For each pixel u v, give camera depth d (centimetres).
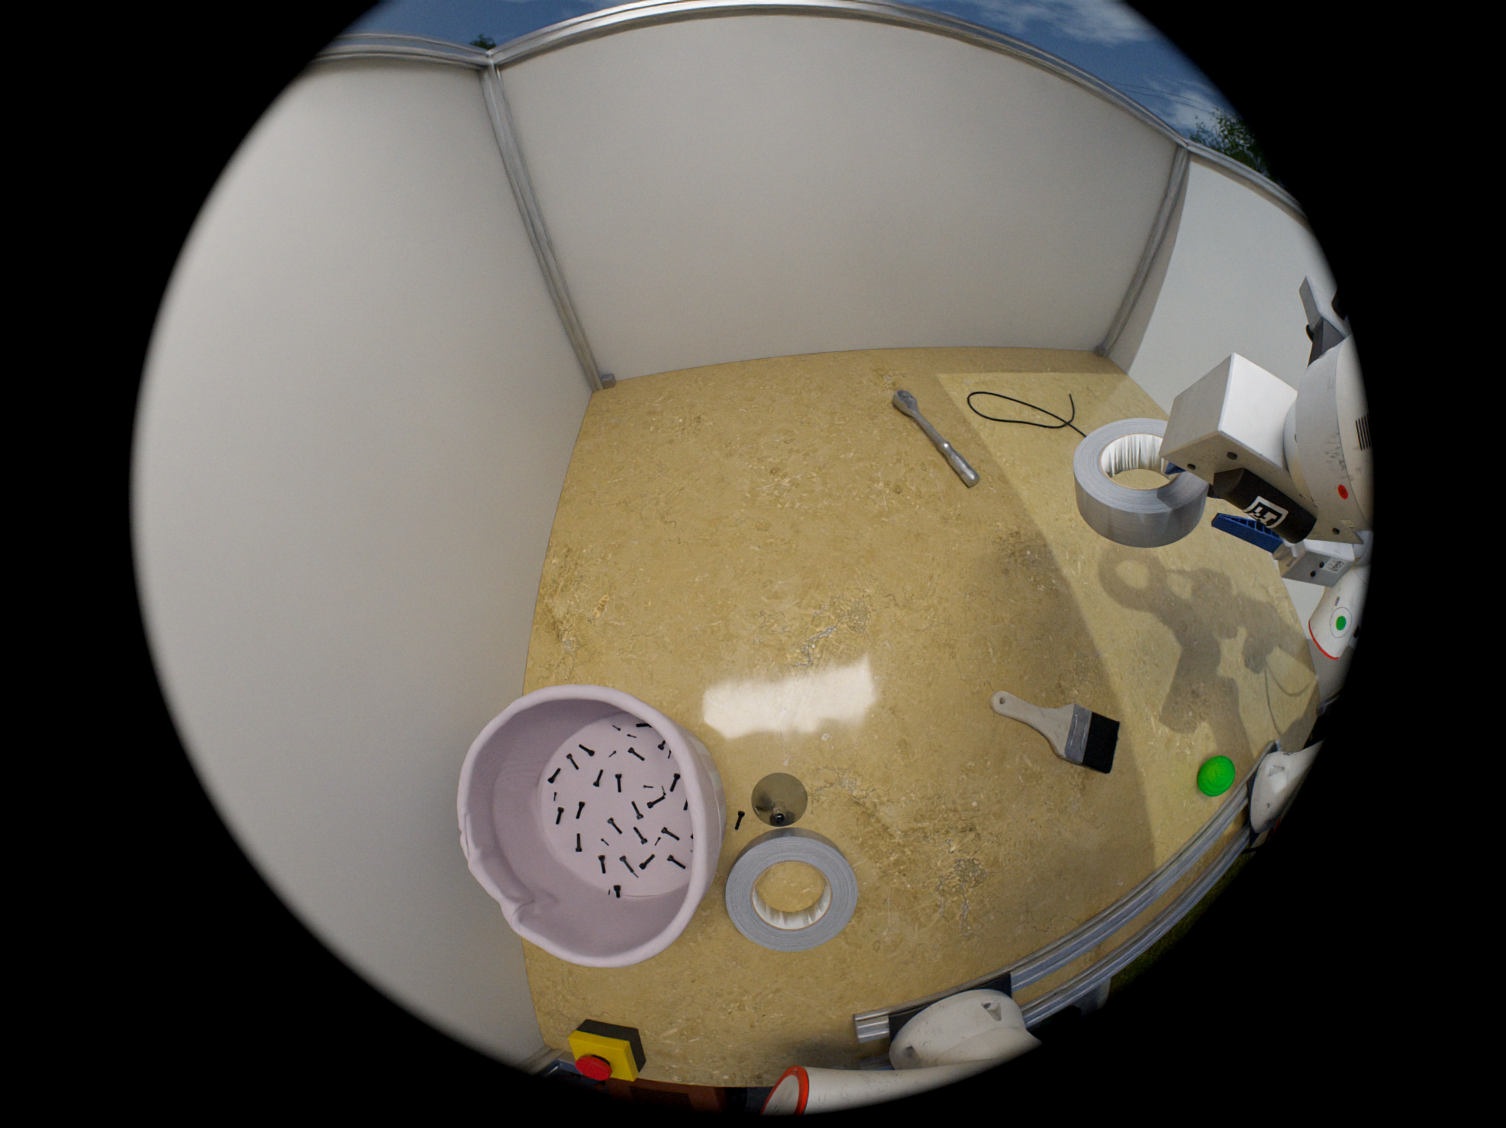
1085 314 75.8
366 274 20.7
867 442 65.2
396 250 23.8
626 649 45.0
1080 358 83.5
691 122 43.2
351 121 11.2
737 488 60.7
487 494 41.9
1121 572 43.2
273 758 8.0
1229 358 8.0
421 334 29.8
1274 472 6.8
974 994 11.6
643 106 39.7
